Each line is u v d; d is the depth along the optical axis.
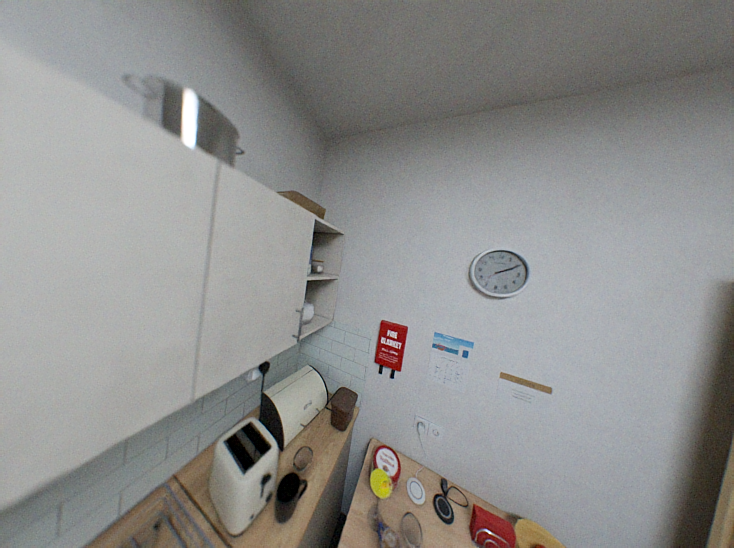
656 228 0.647
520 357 0.794
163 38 0.481
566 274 0.740
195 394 0.437
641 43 0.568
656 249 0.646
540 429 0.762
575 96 0.741
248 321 0.546
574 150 0.738
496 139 0.847
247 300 0.531
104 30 0.400
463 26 0.591
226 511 0.541
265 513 0.591
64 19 0.358
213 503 0.593
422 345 0.961
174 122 0.387
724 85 0.596
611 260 0.690
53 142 0.231
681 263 0.623
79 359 0.274
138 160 0.299
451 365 0.901
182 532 0.528
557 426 0.741
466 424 0.872
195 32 0.538
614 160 0.692
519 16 0.550
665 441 0.629
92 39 0.388
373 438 1.041
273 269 0.607
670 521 0.621
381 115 0.984
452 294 0.908
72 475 0.447
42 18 0.339
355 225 1.139
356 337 1.110
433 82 0.776
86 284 0.270
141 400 0.347
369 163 1.108
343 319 1.159
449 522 0.726
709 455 0.592
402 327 0.968
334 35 0.666
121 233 0.294
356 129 1.114
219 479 0.575
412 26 0.609
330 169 1.225
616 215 0.687
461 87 0.779
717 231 0.595
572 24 0.550
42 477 0.260
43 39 0.343
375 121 1.031
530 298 0.785
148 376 0.351
